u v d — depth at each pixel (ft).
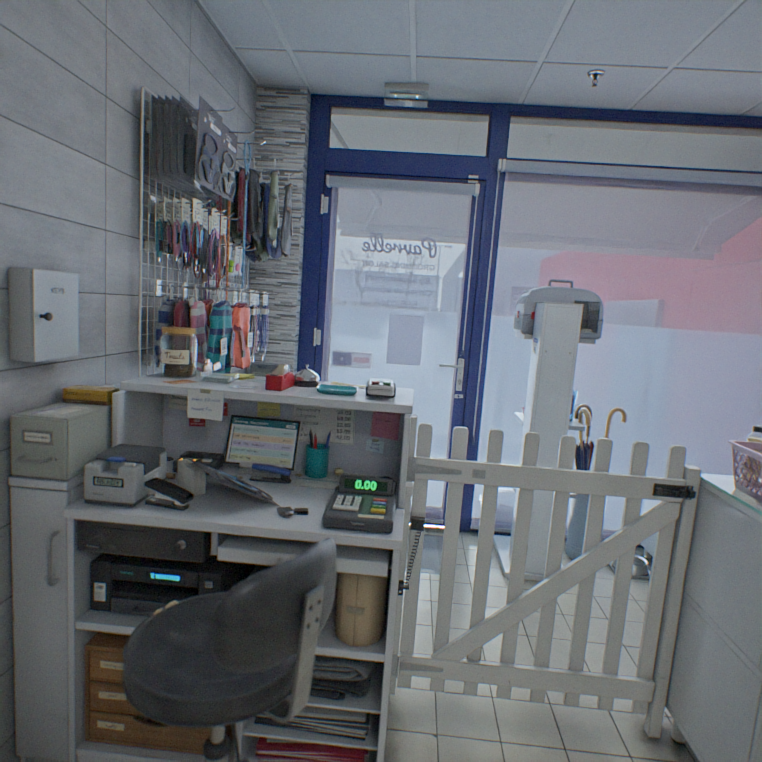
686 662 5.591
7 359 4.437
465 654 5.984
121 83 5.734
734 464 5.226
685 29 7.185
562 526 5.792
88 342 5.517
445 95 9.947
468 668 6.003
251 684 3.129
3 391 4.421
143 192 6.353
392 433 5.832
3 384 4.415
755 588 4.619
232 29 8.061
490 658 7.143
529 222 15.033
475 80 9.217
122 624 4.638
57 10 4.693
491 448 5.733
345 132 11.849
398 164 10.378
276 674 3.236
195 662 3.233
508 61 8.447
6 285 4.363
